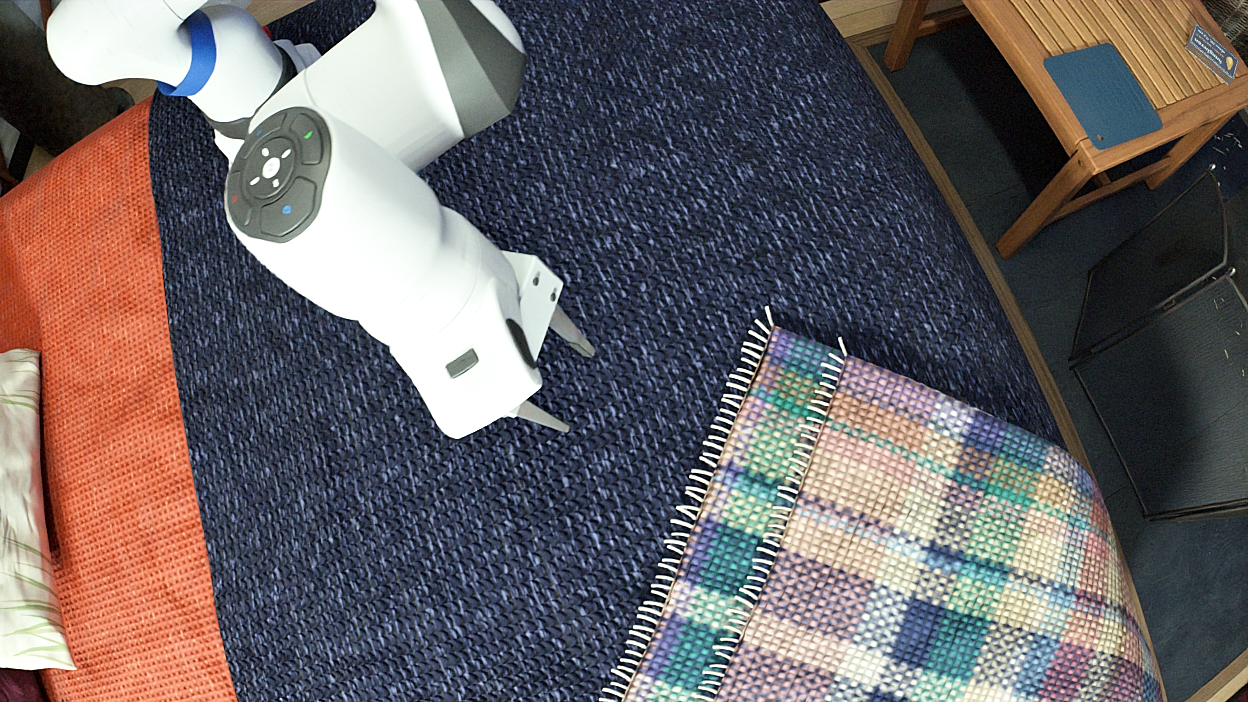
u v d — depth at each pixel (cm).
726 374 75.8
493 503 74.3
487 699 68.7
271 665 70.8
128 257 89.2
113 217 90.9
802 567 68.5
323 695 69.8
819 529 69.3
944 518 68.5
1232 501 92.1
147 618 74.2
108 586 75.6
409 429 77.2
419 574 72.8
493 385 42.5
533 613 70.8
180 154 90.7
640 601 70.3
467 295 42.0
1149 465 115.0
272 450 77.9
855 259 77.8
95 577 76.1
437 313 41.2
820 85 84.5
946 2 159.6
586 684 68.4
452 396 43.0
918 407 71.3
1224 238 81.5
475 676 69.4
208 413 79.4
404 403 78.0
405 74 38.8
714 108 84.5
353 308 37.9
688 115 84.5
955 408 70.8
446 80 39.2
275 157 33.2
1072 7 106.4
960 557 67.2
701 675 67.0
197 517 77.2
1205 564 116.5
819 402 72.8
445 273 40.5
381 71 38.7
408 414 77.7
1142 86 101.0
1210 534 118.1
